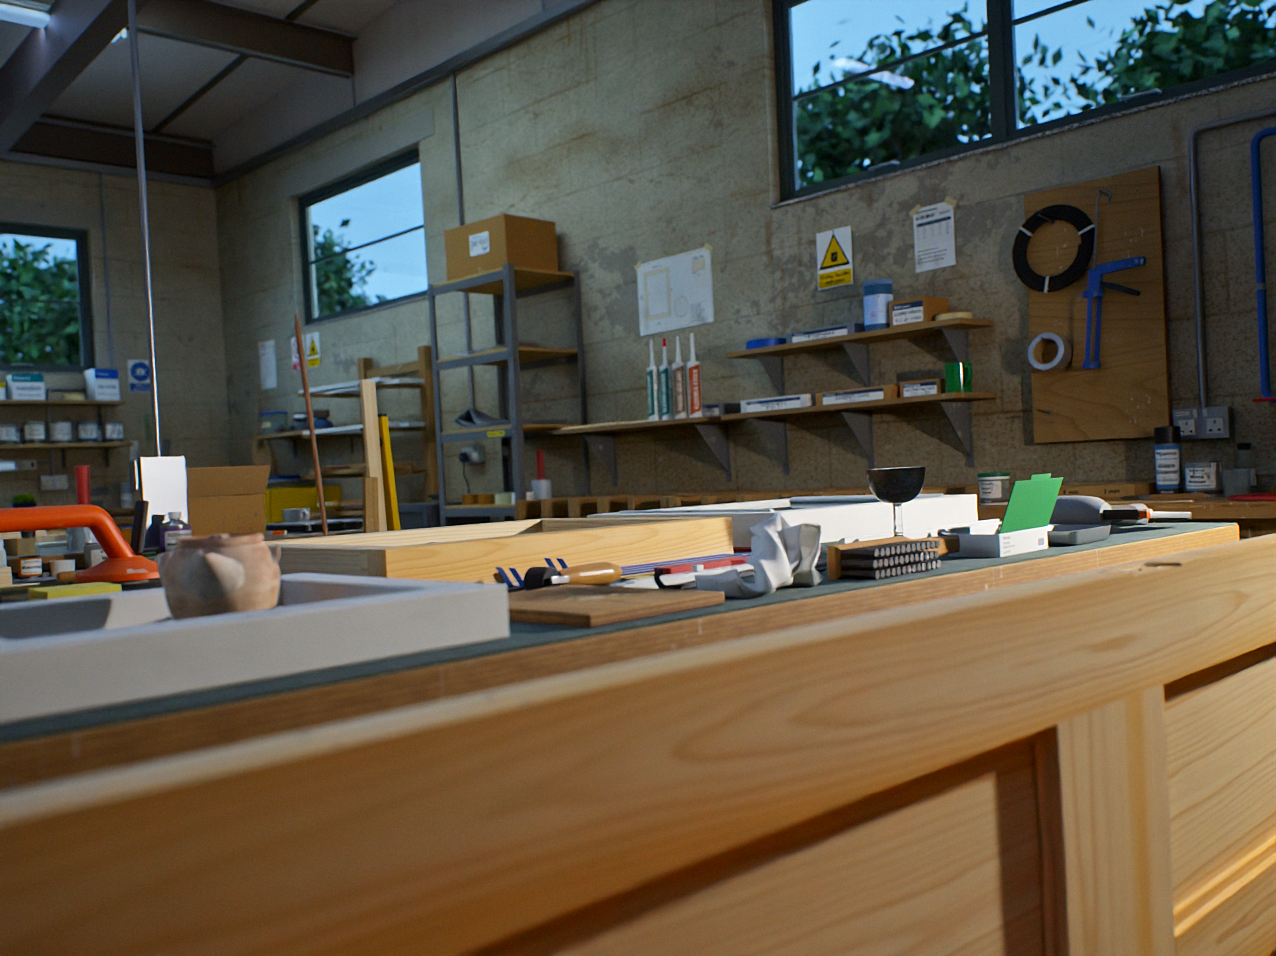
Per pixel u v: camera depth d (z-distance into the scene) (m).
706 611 1.062
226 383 7.754
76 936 0.419
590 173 5.050
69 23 5.143
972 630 0.838
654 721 0.618
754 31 4.354
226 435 7.744
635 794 0.607
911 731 0.782
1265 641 1.232
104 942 0.425
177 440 7.524
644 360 4.856
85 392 7.151
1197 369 3.258
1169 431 3.195
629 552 1.600
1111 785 0.980
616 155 4.925
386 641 0.878
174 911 0.443
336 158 6.586
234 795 0.460
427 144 5.937
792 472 4.306
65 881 0.417
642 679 0.613
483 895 0.540
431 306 5.278
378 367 6.384
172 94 6.945
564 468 5.269
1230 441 3.203
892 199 3.948
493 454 5.657
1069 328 3.478
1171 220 3.292
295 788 0.477
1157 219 3.281
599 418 5.079
